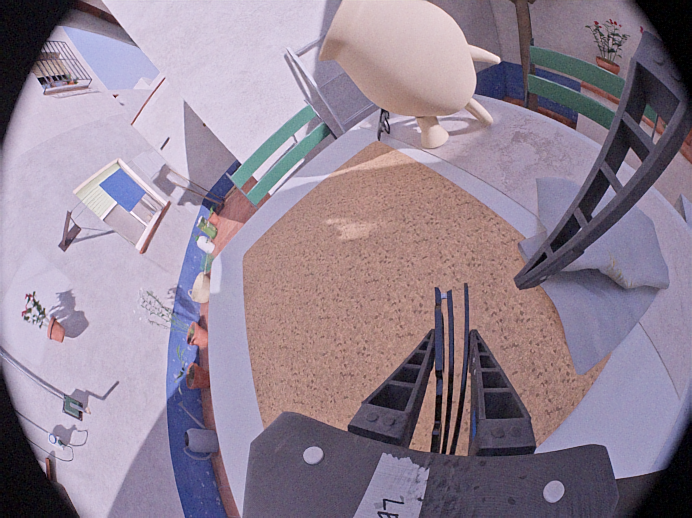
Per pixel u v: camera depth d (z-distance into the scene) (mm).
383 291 223
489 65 1064
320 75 803
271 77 713
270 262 352
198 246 2417
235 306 353
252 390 241
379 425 57
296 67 731
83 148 748
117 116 1419
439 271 203
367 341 203
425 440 131
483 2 654
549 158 187
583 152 156
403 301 206
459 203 228
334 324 231
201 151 2948
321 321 241
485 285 172
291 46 652
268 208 479
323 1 540
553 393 95
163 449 656
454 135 295
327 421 176
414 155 318
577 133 172
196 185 3093
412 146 333
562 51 503
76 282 579
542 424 88
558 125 198
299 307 268
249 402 233
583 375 84
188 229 2523
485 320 158
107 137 1194
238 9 418
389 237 254
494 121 268
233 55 562
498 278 168
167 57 392
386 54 158
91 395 373
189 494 545
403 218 258
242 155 878
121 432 443
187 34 377
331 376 201
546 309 130
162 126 2231
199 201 3209
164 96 1941
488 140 255
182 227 2402
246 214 2485
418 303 198
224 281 423
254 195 749
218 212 3363
